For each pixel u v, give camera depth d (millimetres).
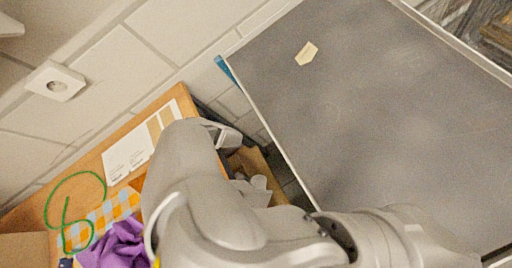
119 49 636
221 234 99
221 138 264
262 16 771
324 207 523
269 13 775
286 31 710
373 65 584
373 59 588
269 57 702
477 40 1256
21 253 701
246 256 97
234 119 1159
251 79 700
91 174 802
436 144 485
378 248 139
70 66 612
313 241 119
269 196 206
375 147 524
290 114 621
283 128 616
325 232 126
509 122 456
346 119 566
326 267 118
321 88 613
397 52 573
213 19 698
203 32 716
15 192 857
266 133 1439
